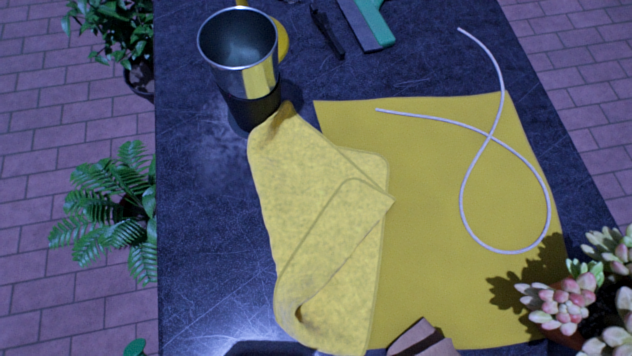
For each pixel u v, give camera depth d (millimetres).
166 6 516
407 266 374
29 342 1072
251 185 408
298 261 366
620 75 1498
